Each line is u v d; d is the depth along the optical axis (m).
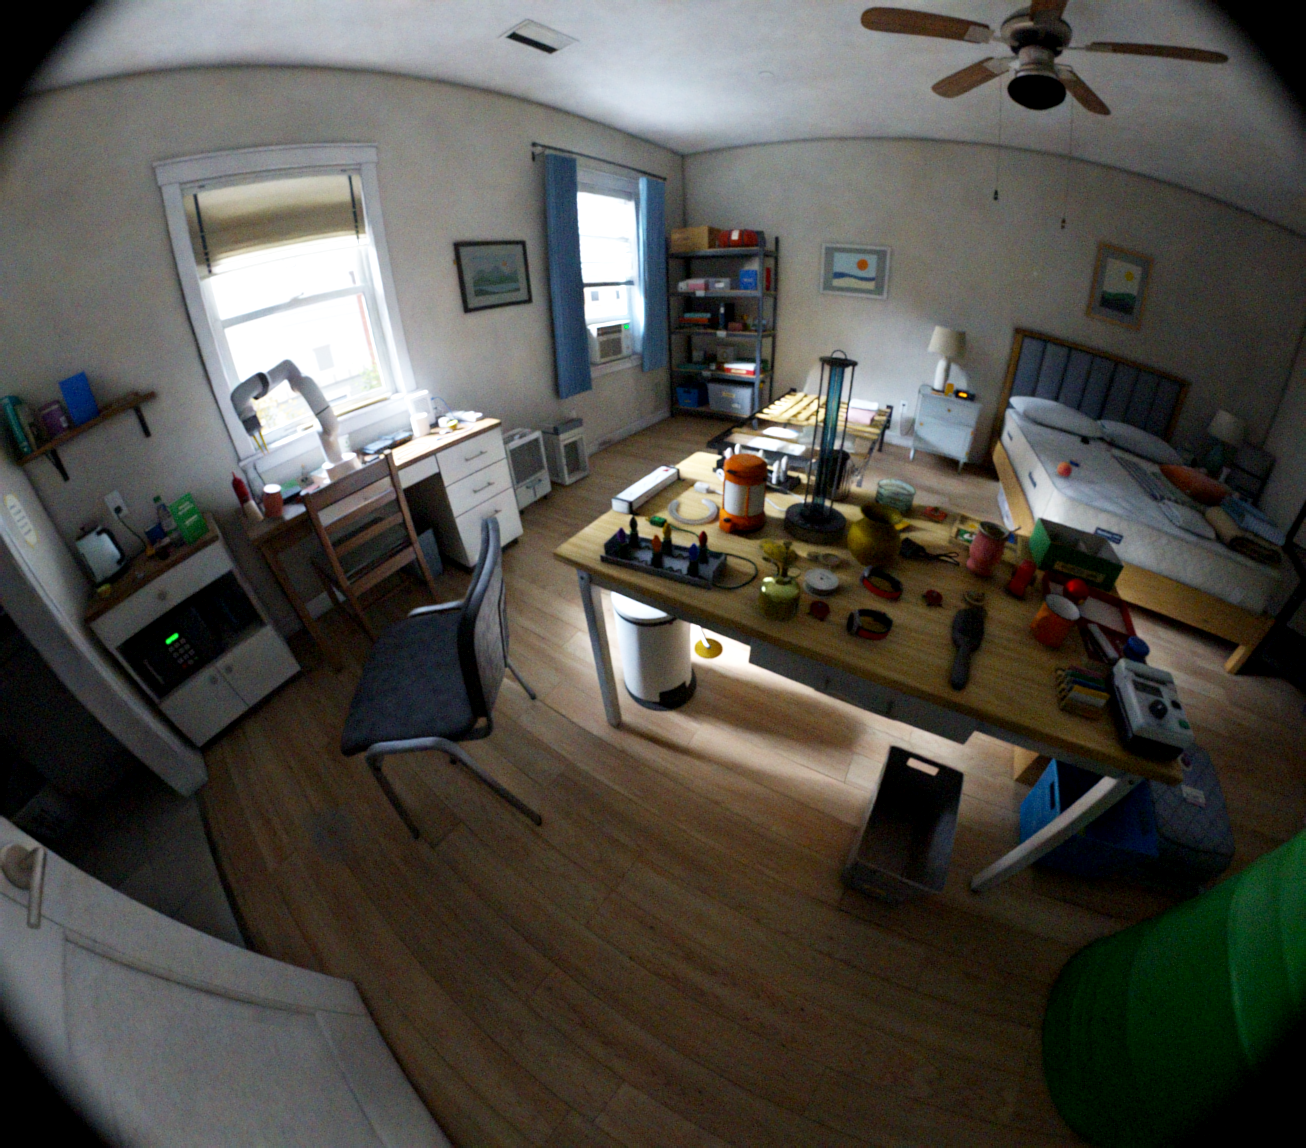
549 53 1.347
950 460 3.398
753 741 1.372
